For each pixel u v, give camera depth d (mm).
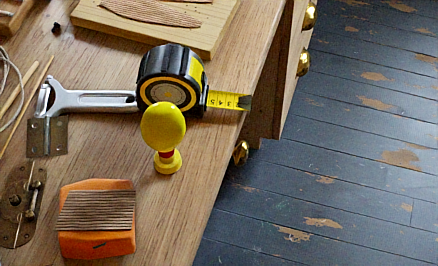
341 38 1887
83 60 830
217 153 744
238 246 1493
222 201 1564
